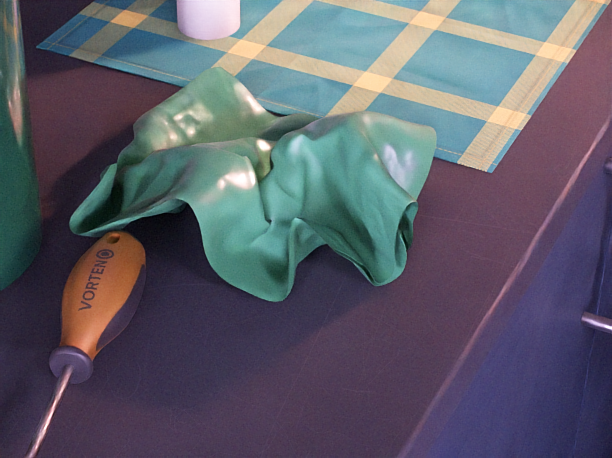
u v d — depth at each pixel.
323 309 0.722
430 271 0.746
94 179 0.806
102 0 0.961
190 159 0.716
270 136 0.825
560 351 1.022
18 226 0.723
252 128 0.839
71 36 0.925
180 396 0.674
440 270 0.747
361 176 0.714
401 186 0.750
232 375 0.685
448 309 0.723
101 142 0.834
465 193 0.798
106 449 0.647
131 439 0.652
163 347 0.700
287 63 0.900
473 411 0.836
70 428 0.656
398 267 0.739
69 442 0.650
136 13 0.948
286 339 0.705
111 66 0.896
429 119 0.853
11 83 0.686
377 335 0.708
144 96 0.872
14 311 0.719
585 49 0.920
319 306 0.724
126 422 0.660
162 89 0.878
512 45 0.920
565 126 0.851
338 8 0.954
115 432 0.655
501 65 0.901
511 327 0.864
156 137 0.802
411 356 0.696
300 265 0.749
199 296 0.729
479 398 0.840
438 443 0.784
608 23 0.946
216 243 0.706
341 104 0.865
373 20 0.943
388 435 0.655
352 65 0.899
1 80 0.676
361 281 0.739
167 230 0.771
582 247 0.992
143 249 0.726
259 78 0.886
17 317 0.715
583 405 1.175
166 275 0.742
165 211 0.703
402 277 0.742
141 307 0.722
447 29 0.935
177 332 0.708
